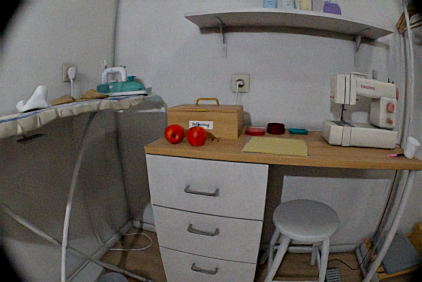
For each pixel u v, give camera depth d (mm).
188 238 748
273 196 1103
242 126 921
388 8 685
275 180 1079
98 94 673
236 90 1011
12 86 511
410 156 514
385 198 935
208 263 760
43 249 644
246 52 963
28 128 309
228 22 876
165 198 726
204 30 982
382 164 513
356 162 536
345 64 853
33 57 588
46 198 716
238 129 794
